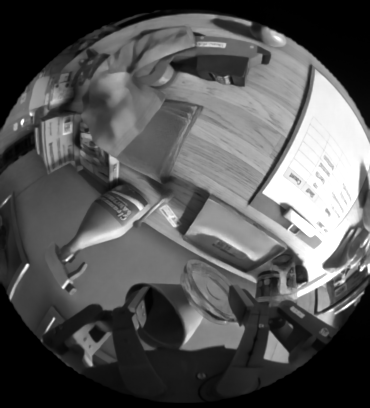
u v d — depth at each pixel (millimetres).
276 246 215
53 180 324
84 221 187
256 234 222
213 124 156
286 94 79
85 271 209
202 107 145
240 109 128
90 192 376
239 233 238
